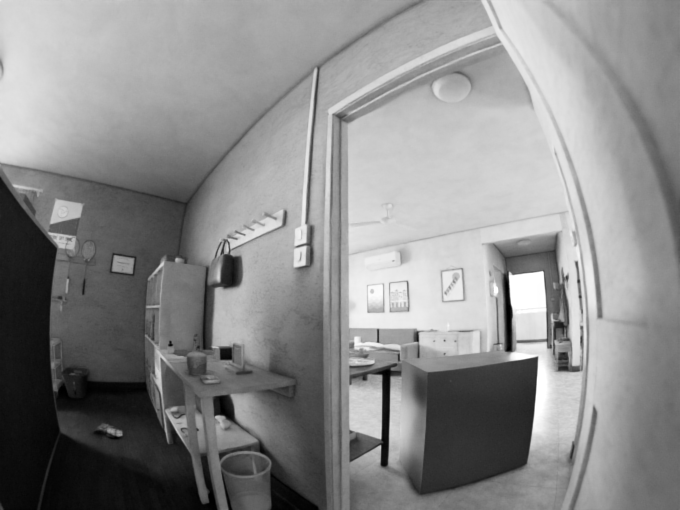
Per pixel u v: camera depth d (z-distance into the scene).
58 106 0.997
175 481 1.021
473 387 1.221
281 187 1.414
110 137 1.630
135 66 1.035
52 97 0.880
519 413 1.212
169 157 2.181
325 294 1.060
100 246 2.335
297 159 1.347
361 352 4.188
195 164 2.392
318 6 0.931
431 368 1.306
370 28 1.085
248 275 1.543
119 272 2.508
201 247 2.362
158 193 2.889
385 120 1.934
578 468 0.337
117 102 1.277
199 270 2.059
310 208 1.200
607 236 0.300
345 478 0.954
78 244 2.103
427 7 0.845
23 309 0.651
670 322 0.103
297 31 1.093
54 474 0.550
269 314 1.327
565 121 0.370
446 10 0.772
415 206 3.658
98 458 0.921
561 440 1.302
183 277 1.943
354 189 3.185
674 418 0.071
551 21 0.165
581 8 0.097
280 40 1.145
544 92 0.444
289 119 1.504
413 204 3.593
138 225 2.745
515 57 0.533
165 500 0.825
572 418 1.579
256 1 0.849
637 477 0.095
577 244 1.248
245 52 1.196
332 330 1.035
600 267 0.367
